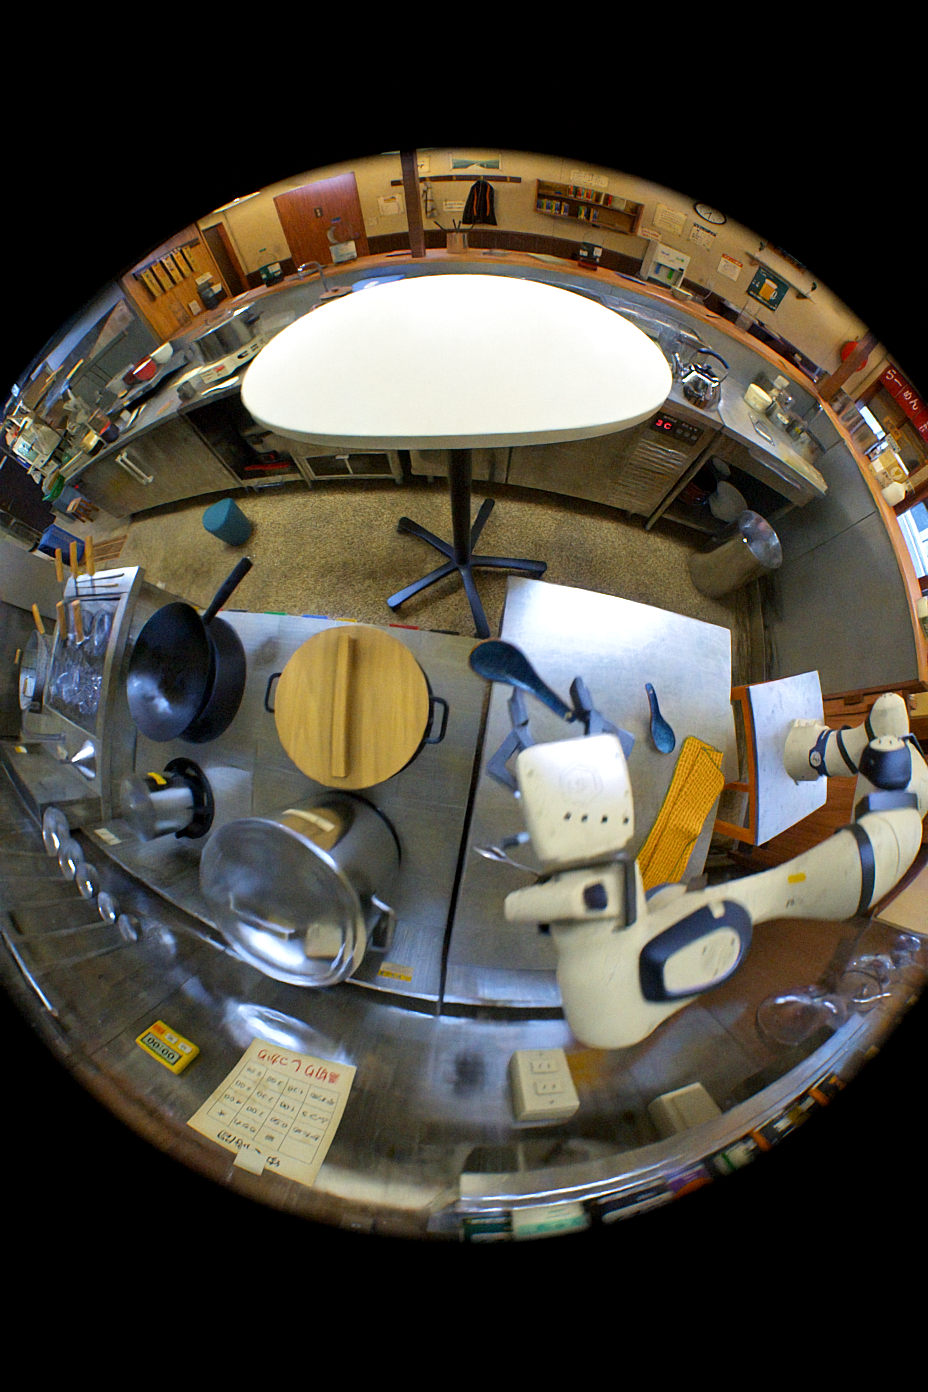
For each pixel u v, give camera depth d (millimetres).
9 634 494
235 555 1463
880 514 399
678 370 591
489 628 1402
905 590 366
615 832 258
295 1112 133
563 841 259
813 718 631
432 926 659
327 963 352
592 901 200
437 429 295
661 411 733
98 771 561
